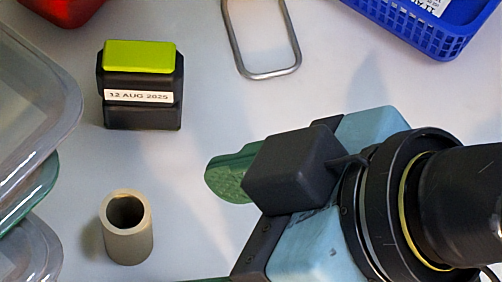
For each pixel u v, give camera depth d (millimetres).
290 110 862
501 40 890
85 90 869
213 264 807
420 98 867
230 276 507
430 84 872
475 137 852
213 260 808
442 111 862
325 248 479
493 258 456
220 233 818
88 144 849
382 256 471
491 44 888
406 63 881
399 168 480
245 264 505
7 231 585
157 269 805
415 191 473
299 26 895
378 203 468
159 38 890
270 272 490
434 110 862
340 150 508
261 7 903
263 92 869
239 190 615
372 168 477
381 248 470
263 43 888
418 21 895
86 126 855
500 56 884
